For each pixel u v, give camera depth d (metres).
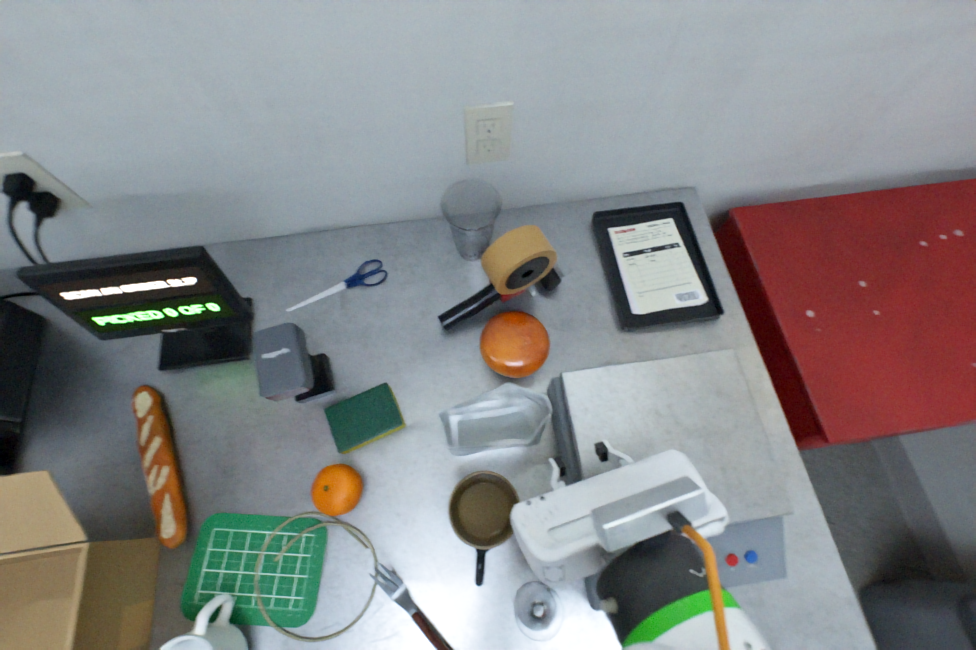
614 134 0.736
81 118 0.575
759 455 0.588
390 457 0.690
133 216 0.748
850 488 1.530
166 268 0.574
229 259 0.817
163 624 0.607
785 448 0.699
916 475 1.453
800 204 0.904
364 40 0.536
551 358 0.751
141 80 0.542
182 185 0.702
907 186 0.924
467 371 0.741
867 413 0.748
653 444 0.592
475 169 0.763
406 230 0.842
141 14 0.477
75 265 0.556
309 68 0.558
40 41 0.487
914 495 1.467
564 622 0.611
